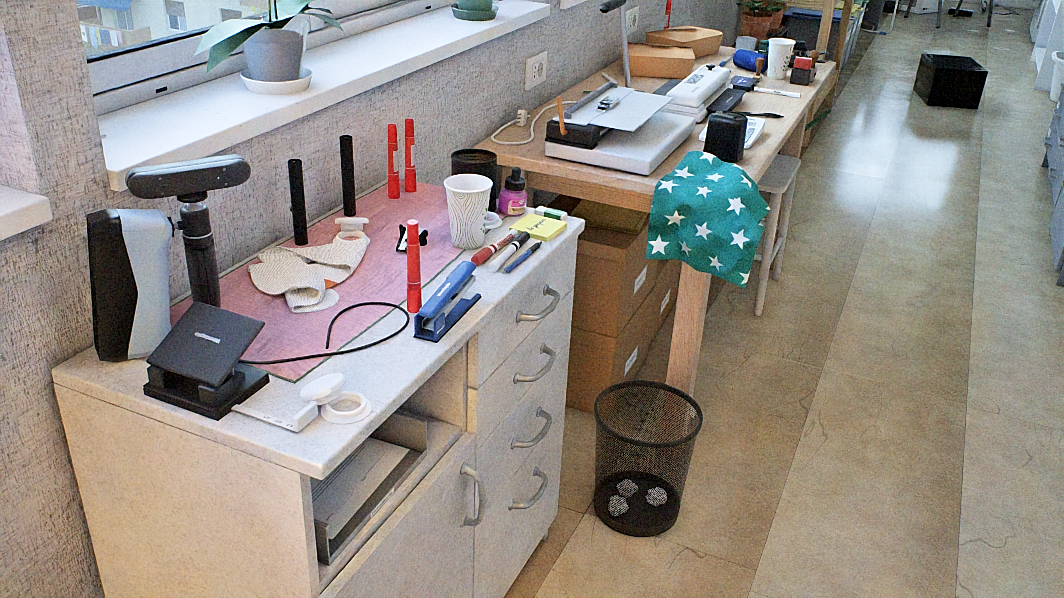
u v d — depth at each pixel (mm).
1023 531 2127
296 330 1272
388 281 1414
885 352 2821
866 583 1959
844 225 3697
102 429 1171
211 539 1171
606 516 2068
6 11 1011
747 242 1887
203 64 1549
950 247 3550
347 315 1315
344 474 1316
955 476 2296
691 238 1954
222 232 1418
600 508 2126
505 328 1463
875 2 7150
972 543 2084
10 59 1029
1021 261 3464
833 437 2419
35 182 1101
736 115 2099
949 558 2038
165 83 1478
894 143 4681
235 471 1089
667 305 2915
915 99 5454
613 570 1960
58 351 1183
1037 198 4069
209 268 1232
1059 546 2088
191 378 1086
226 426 1075
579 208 2339
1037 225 3789
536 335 1606
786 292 3150
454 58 1963
